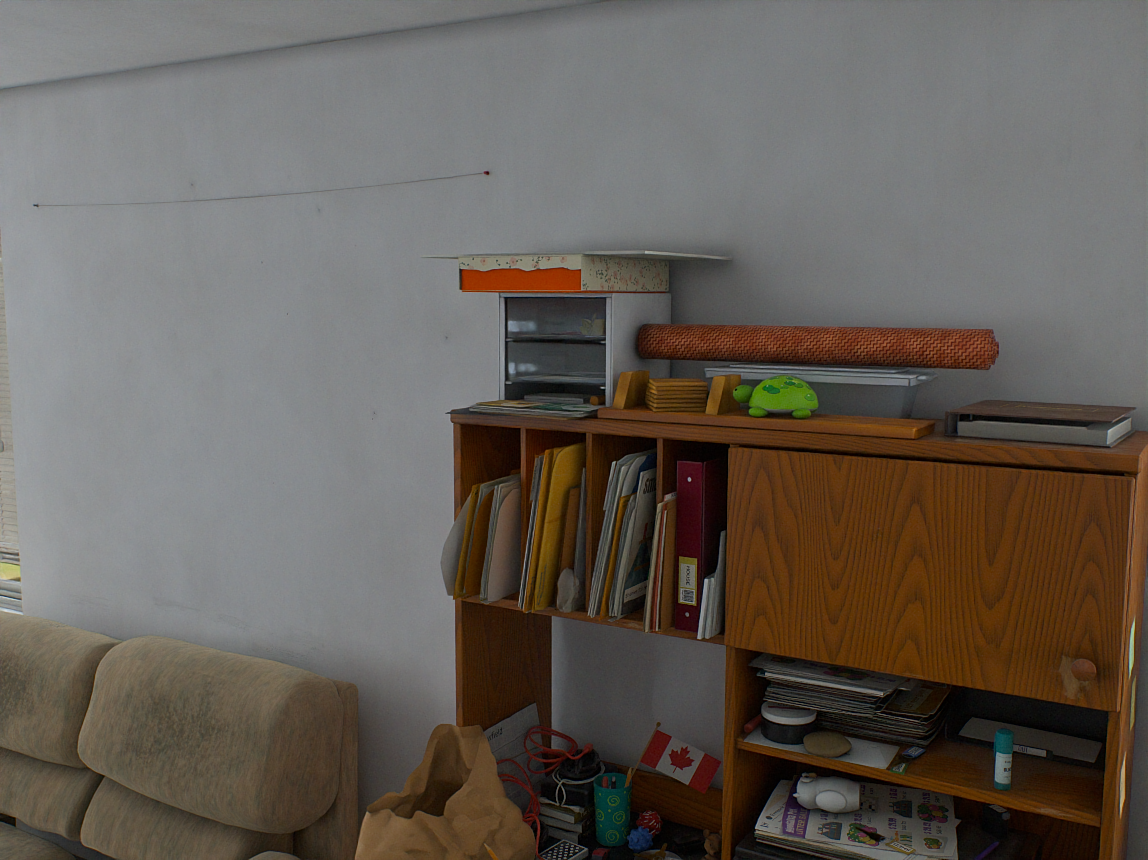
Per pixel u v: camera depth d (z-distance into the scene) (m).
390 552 2.738
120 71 3.035
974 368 1.875
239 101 2.834
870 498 1.745
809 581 1.810
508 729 2.349
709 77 2.200
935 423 1.953
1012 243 1.952
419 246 2.597
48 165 3.235
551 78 2.377
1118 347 1.886
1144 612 1.908
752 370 1.996
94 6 2.350
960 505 1.678
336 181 2.702
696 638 1.945
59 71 3.038
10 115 3.298
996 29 1.930
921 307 2.041
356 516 2.781
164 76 2.959
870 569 1.757
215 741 2.584
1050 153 1.907
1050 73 1.894
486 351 2.533
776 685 1.921
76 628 3.112
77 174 3.175
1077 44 1.869
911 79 2.009
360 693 2.836
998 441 1.711
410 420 2.664
